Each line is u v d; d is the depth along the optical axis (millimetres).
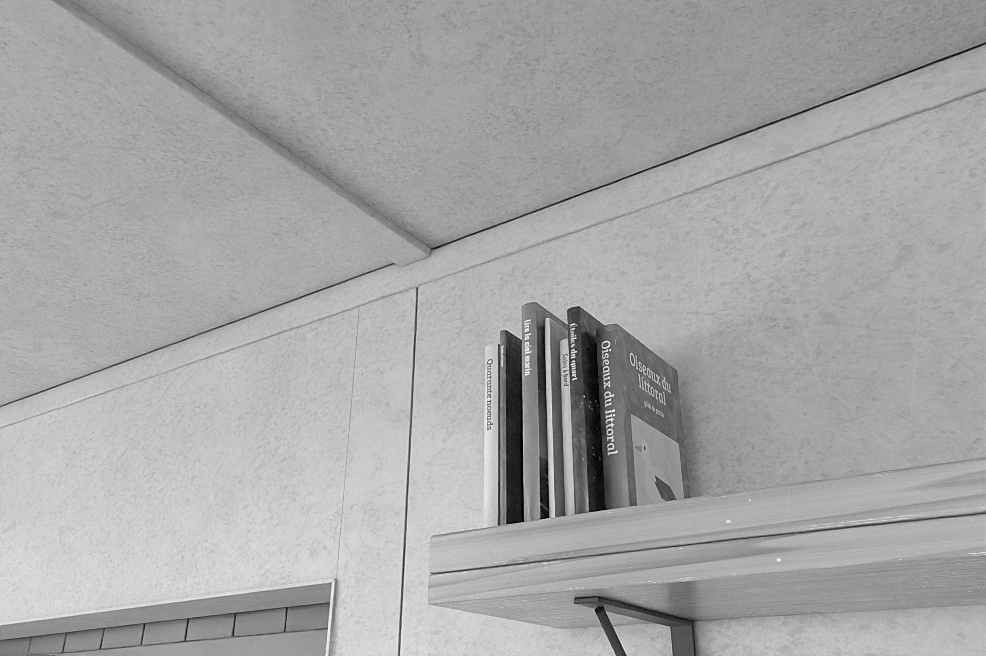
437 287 1052
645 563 548
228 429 1190
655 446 697
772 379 759
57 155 907
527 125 856
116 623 1324
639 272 884
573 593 581
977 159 728
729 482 748
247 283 1162
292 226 1030
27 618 1303
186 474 1208
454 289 1033
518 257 991
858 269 751
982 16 729
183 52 768
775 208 820
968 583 524
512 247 996
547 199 975
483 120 849
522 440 717
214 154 902
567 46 758
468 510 900
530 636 805
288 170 907
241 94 817
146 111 841
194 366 1296
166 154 903
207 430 1218
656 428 708
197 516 1159
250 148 873
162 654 1308
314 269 1126
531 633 806
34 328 1296
